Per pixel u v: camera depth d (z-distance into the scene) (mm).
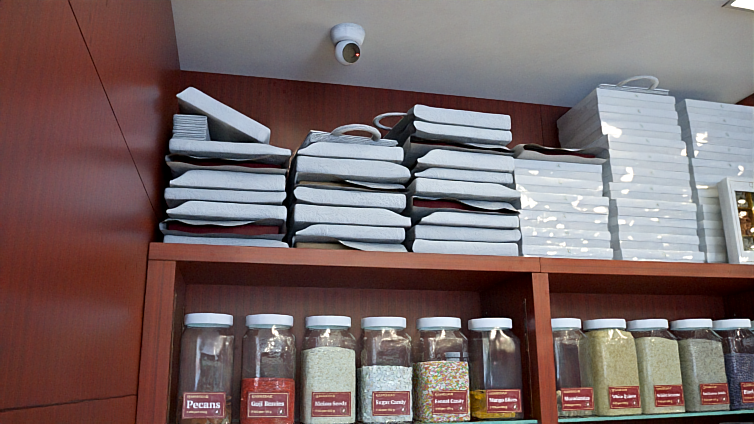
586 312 1971
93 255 845
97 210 856
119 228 1030
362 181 1644
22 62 526
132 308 1206
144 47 1180
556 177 1779
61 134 659
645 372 1644
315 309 1784
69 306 728
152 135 1365
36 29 556
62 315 699
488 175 1692
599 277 1676
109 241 951
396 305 1840
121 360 1103
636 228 1795
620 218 1786
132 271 1186
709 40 1737
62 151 667
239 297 1745
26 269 567
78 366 783
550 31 1700
